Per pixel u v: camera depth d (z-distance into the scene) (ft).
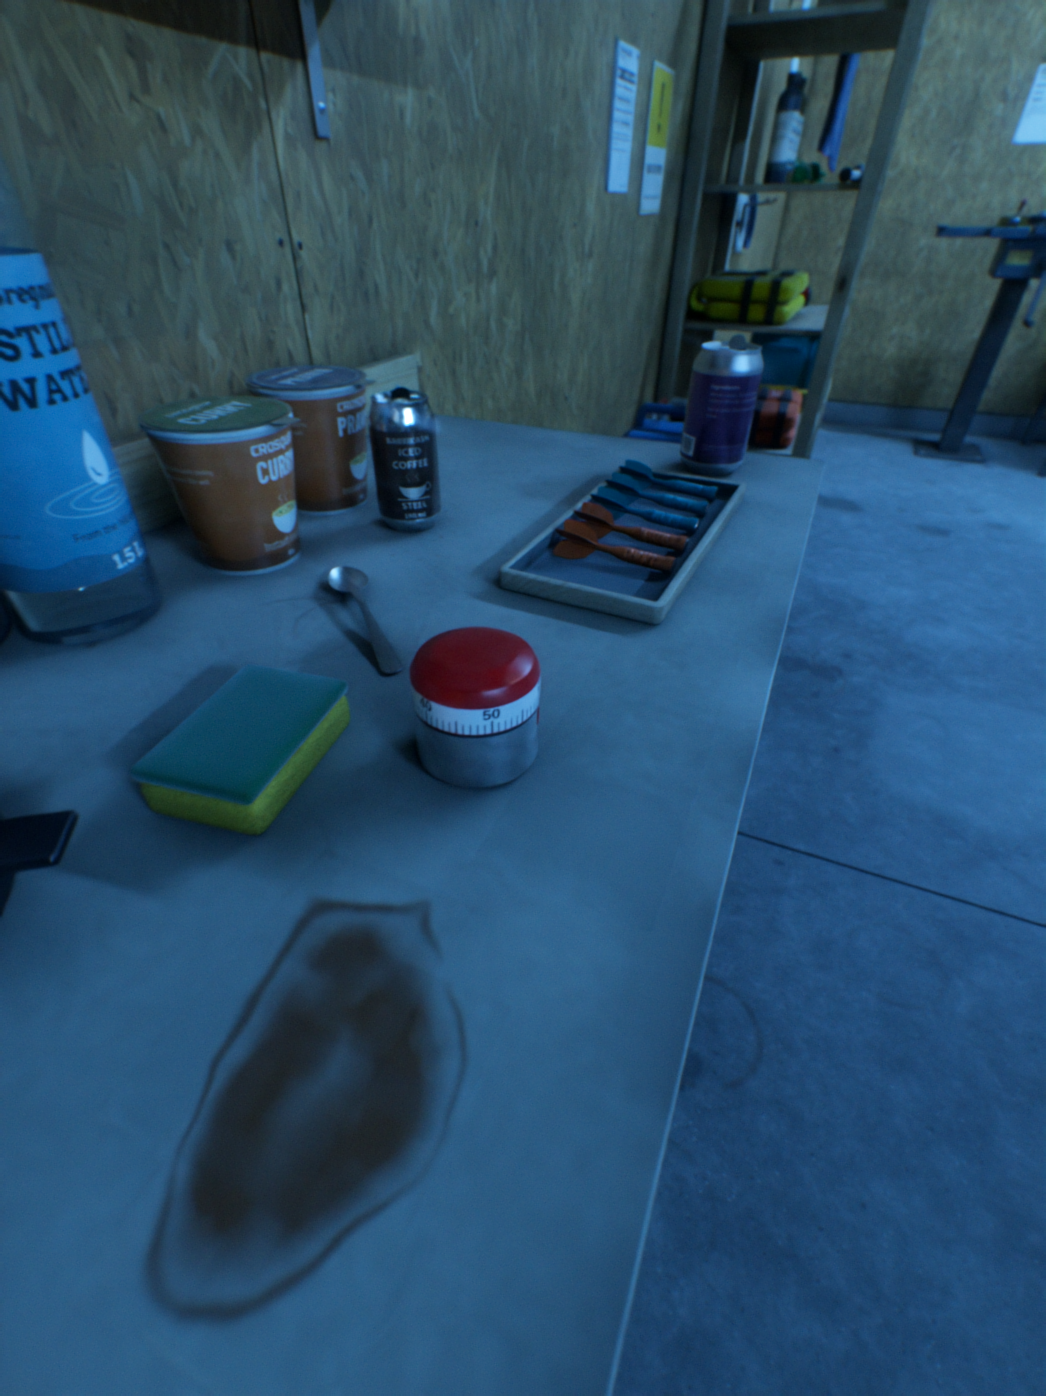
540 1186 0.640
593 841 0.979
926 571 8.268
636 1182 0.643
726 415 2.152
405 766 1.108
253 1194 0.633
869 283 12.356
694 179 5.945
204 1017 0.769
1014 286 10.576
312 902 0.893
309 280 2.281
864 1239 2.974
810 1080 3.489
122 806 1.033
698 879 0.926
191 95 1.773
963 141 10.982
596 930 0.860
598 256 4.618
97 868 0.938
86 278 1.639
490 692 0.957
